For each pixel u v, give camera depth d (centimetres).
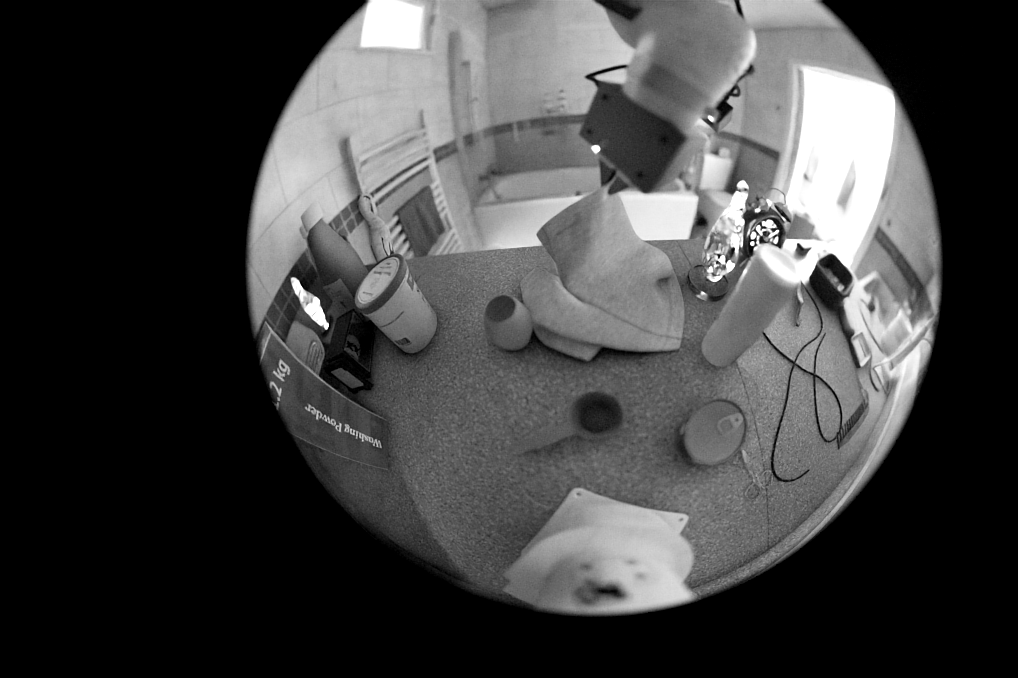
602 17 88.1
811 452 7.6
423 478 8.9
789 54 44.1
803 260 37.6
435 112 73.3
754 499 6.8
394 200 59.8
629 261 32.5
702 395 19.8
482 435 16.2
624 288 28.3
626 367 23.6
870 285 36.9
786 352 21.5
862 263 50.9
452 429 15.8
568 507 10.4
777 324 25.5
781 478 7.2
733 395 19.0
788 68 56.6
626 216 28.4
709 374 21.8
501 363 23.6
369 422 9.2
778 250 14.1
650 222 158.9
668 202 148.0
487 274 35.8
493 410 18.8
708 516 7.4
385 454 8.4
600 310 25.7
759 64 86.3
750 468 10.6
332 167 20.4
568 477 13.6
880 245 32.4
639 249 33.5
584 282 29.6
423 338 23.2
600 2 6.4
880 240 32.1
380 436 9.7
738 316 16.1
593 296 27.4
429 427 15.0
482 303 30.8
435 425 15.5
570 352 24.0
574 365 23.9
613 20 8.2
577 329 23.8
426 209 74.4
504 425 17.6
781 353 21.3
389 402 15.3
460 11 37.0
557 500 11.3
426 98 60.7
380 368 18.8
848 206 104.9
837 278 30.2
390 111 40.0
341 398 6.5
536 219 150.6
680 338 25.7
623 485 12.8
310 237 9.8
